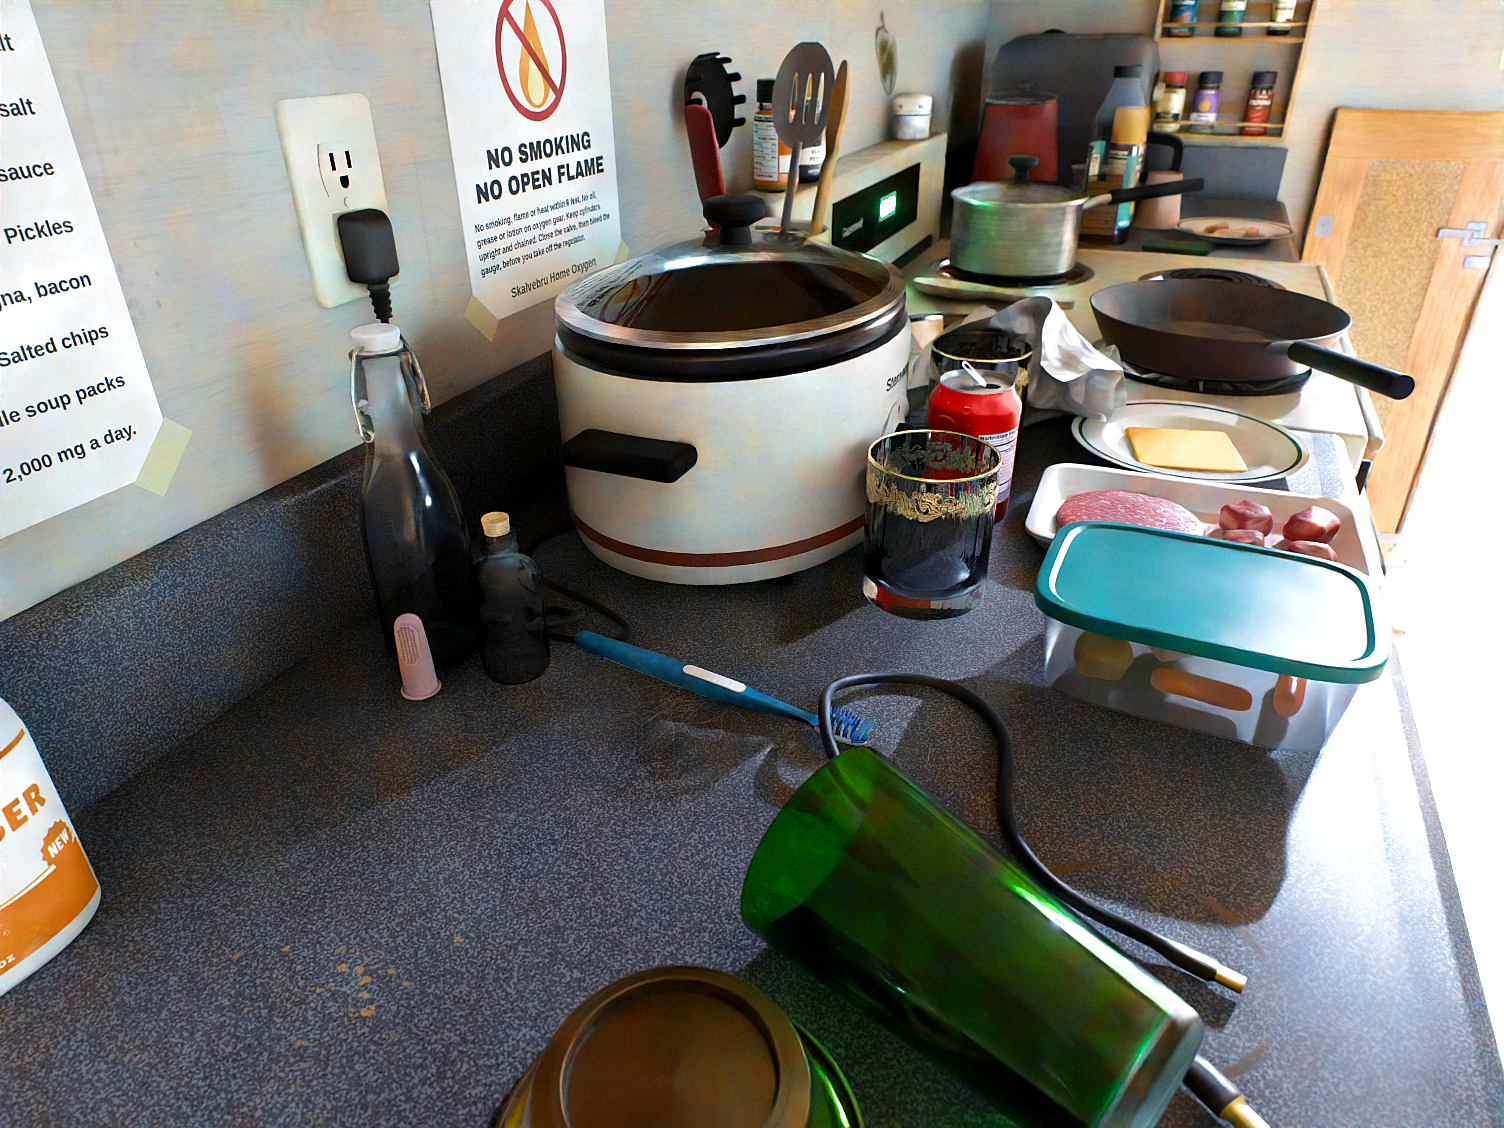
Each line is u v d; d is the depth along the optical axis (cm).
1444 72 179.2
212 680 54.2
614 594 66.1
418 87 62.8
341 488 60.3
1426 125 181.0
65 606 46.4
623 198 87.6
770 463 60.4
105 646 48.0
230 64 50.6
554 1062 31.3
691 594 66.0
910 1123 34.3
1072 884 43.6
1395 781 49.0
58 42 43.0
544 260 78.4
